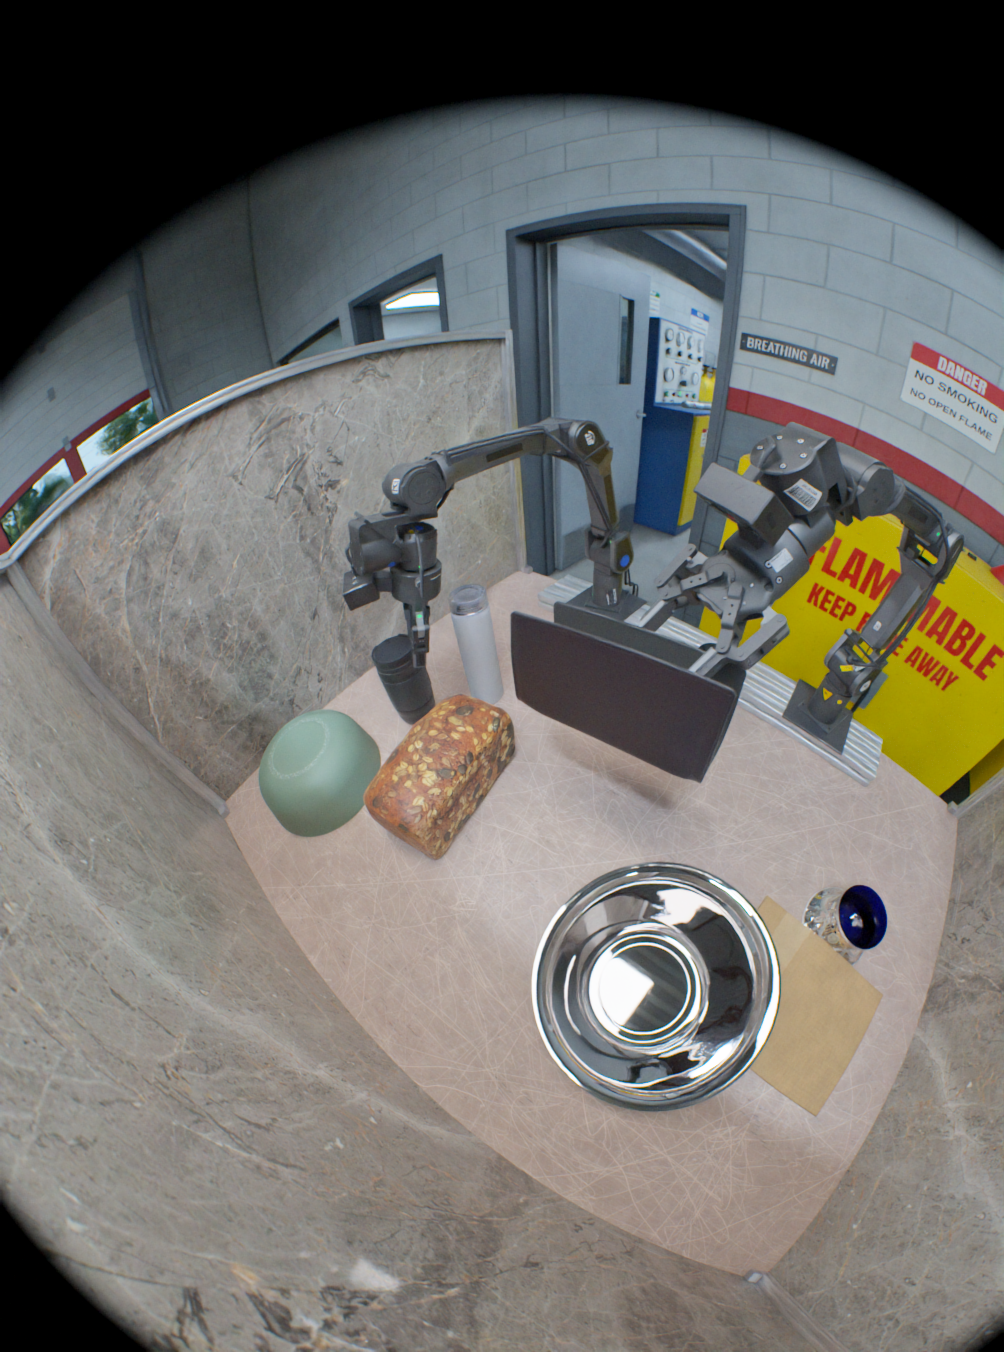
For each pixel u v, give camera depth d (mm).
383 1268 99
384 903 537
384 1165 209
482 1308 98
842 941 440
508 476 748
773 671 726
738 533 286
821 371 598
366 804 508
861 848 567
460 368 458
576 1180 342
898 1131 275
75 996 83
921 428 524
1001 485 438
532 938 515
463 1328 74
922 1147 216
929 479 637
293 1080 227
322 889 545
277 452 354
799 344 557
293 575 523
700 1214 301
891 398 516
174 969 199
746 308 533
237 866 506
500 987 481
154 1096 92
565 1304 127
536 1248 197
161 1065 116
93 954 118
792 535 269
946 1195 124
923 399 437
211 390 1284
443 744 530
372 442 466
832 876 545
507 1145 369
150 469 205
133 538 247
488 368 494
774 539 240
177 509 282
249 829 597
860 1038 406
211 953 270
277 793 530
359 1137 223
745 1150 348
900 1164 225
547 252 621
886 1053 387
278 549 469
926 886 520
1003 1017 234
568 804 620
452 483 397
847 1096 365
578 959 468
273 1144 143
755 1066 405
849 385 578
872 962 467
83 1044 68
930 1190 149
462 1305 95
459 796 537
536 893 548
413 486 358
